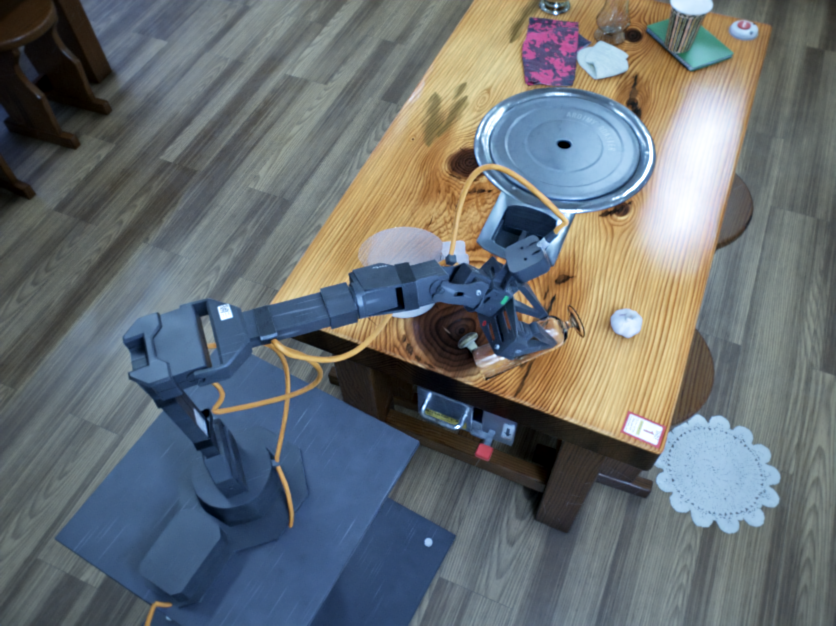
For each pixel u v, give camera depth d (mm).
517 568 1680
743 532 1719
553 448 1800
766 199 2337
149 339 789
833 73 2698
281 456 1175
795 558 1682
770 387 1942
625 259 1294
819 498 1763
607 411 1121
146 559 1039
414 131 1502
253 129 2582
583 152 1448
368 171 1437
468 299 878
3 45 2185
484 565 1686
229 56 2831
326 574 1074
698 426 1876
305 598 1055
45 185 2438
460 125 1510
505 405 1166
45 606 1653
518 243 877
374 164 1448
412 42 2861
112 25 2966
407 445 1191
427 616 1624
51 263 2240
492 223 1346
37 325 2106
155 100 2685
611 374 1159
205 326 2092
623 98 1550
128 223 2331
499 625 1610
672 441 1851
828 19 2894
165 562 1036
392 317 1231
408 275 854
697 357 1495
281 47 2859
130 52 2858
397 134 1498
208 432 963
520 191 1389
